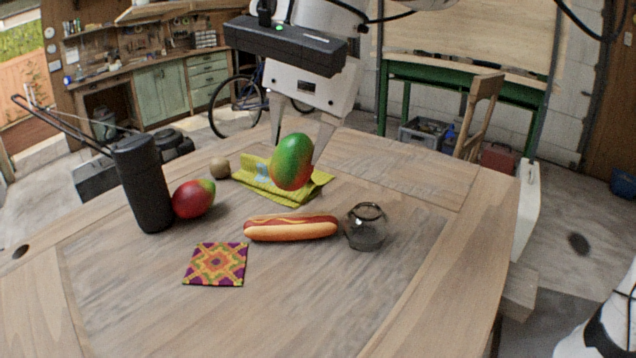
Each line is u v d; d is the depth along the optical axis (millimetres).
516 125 2424
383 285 355
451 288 330
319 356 270
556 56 919
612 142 1788
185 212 446
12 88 3130
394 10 1355
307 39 219
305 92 323
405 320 295
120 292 324
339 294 345
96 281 334
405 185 554
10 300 247
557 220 1527
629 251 1146
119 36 2817
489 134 2660
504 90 1228
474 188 539
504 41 1075
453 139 1671
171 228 457
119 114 3238
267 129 848
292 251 415
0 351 169
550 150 2265
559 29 852
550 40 921
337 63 223
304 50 217
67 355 211
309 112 3482
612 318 238
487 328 270
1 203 1669
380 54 1515
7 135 2874
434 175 588
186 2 1514
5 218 1530
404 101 2033
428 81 1548
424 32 1316
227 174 601
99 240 416
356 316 315
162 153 1961
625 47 1356
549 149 2269
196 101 3599
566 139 2106
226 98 4007
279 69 323
